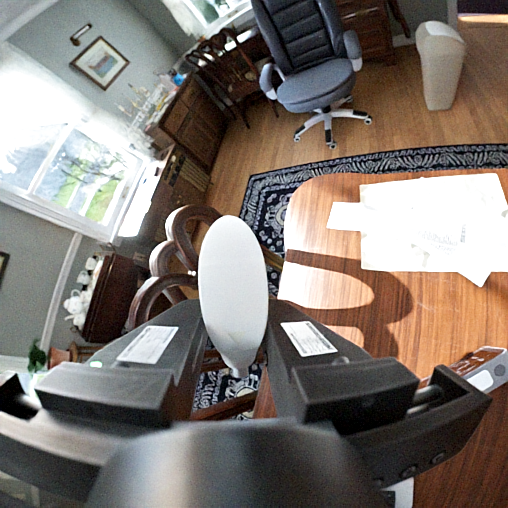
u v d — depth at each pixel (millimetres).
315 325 90
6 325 1005
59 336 1322
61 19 950
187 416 60
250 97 2256
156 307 1985
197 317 94
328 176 501
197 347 85
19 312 1089
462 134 948
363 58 1438
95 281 1313
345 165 1351
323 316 397
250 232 107
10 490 678
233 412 443
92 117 1414
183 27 1612
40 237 1218
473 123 916
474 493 144
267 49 1513
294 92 1215
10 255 1047
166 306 1900
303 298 433
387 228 381
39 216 1188
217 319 92
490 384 166
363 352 68
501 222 261
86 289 1388
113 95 1533
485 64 904
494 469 145
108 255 1324
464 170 322
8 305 1028
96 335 1181
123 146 1590
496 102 834
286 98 1237
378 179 425
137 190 1760
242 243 103
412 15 1106
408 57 1330
